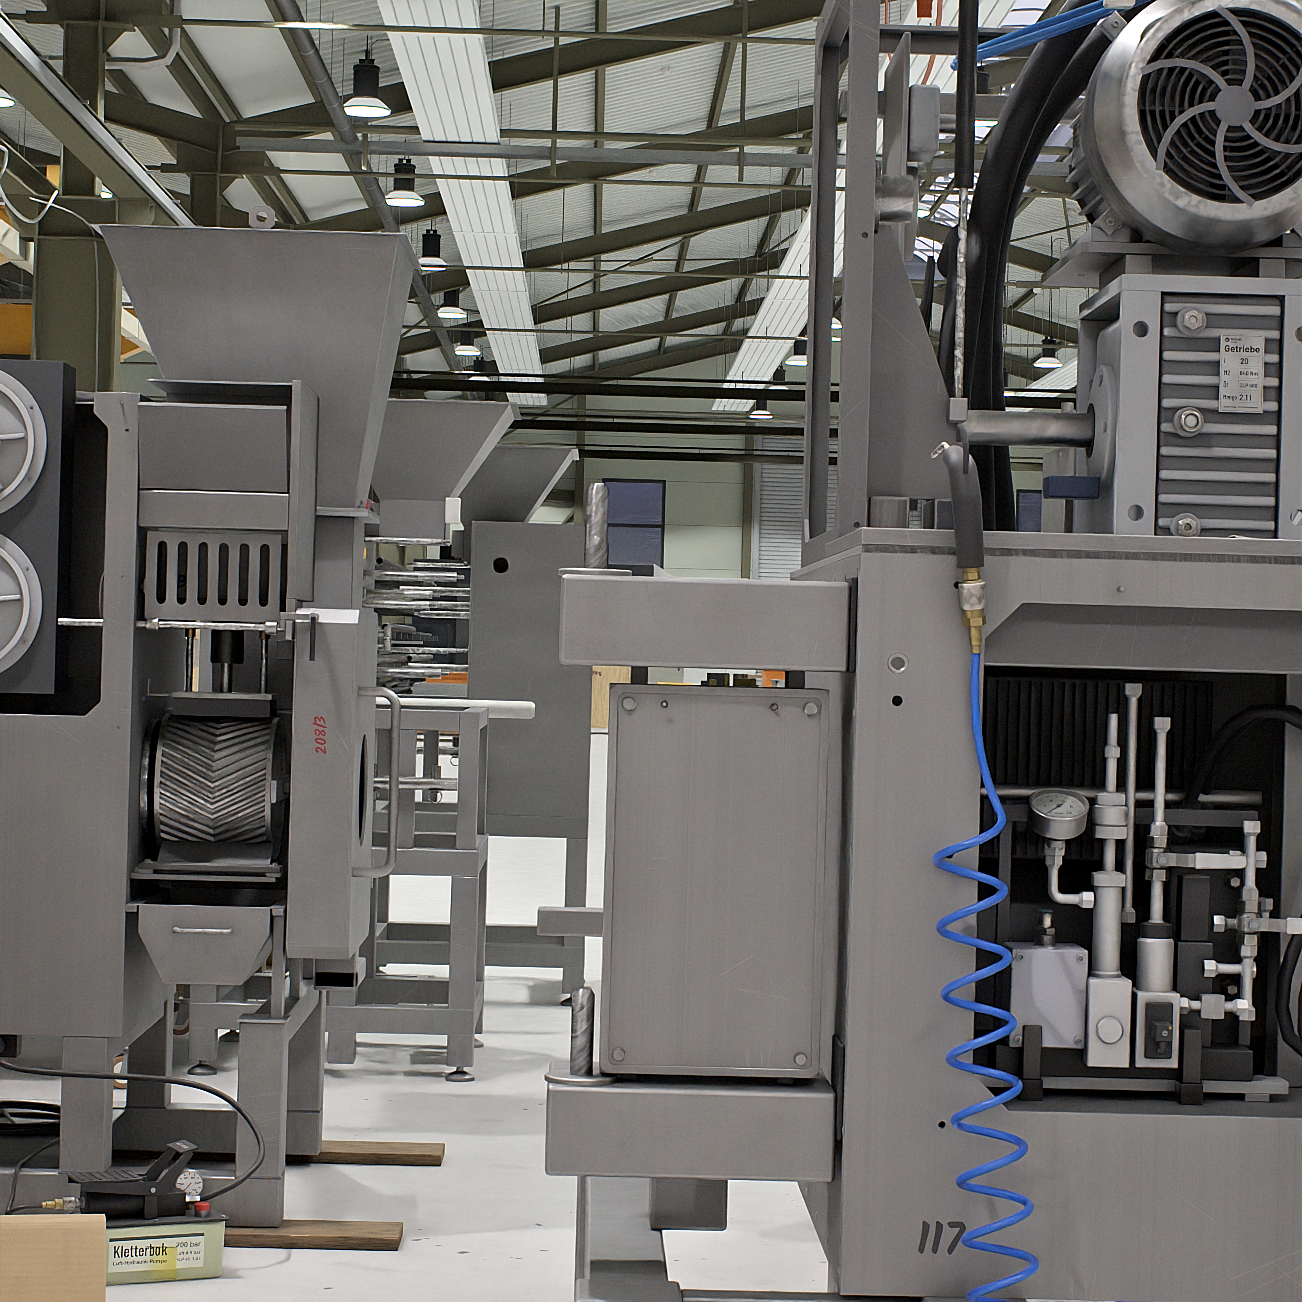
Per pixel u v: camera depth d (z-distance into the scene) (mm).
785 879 2847
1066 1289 2808
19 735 6575
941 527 3257
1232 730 3008
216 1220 6185
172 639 7199
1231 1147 2811
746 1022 2846
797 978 2847
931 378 3297
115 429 6580
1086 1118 2808
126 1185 6129
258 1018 6605
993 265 3548
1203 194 3307
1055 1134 2808
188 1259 6164
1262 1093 2912
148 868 6625
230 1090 8787
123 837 6579
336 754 6588
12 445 6640
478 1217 6935
